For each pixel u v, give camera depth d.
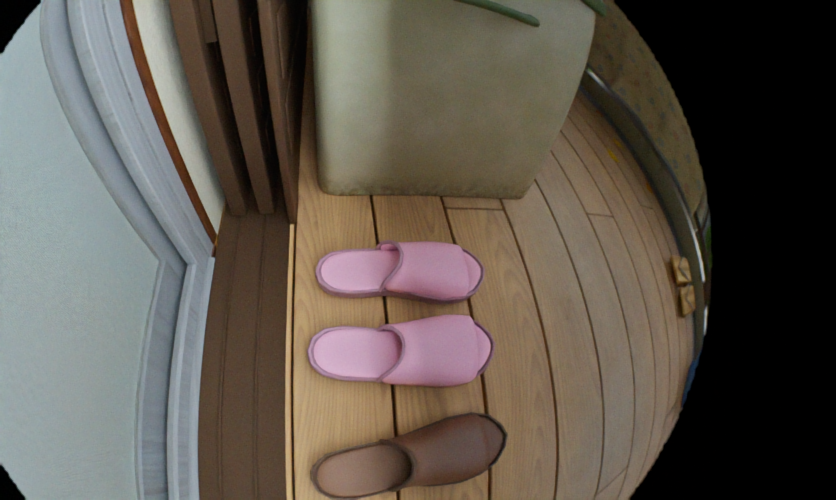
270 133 0.454
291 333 0.429
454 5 0.247
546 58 0.279
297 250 0.485
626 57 0.493
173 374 0.346
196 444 0.332
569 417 0.328
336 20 0.279
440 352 0.341
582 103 0.861
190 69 0.281
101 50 0.161
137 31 0.198
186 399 0.351
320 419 0.359
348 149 0.451
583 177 0.598
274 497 0.299
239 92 0.317
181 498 0.266
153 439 0.260
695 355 0.247
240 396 0.368
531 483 0.283
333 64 0.332
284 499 0.298
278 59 0.288
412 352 0.338
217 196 0.501
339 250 0.455
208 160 0.451
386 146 0.446
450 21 0.268
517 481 0.290
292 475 0.333
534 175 0.482
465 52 0.303
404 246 0.417
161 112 0.288
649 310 0.399
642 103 0.554
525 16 0.215
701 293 0.299
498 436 0.305
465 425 0.307
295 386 0.381
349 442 0.343
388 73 0.341
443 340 0.348
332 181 0.509
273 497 0.299
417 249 0.415
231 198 0.471
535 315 0.421
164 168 0.316
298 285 0.455
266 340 0.408
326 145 0.448
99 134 0.221
